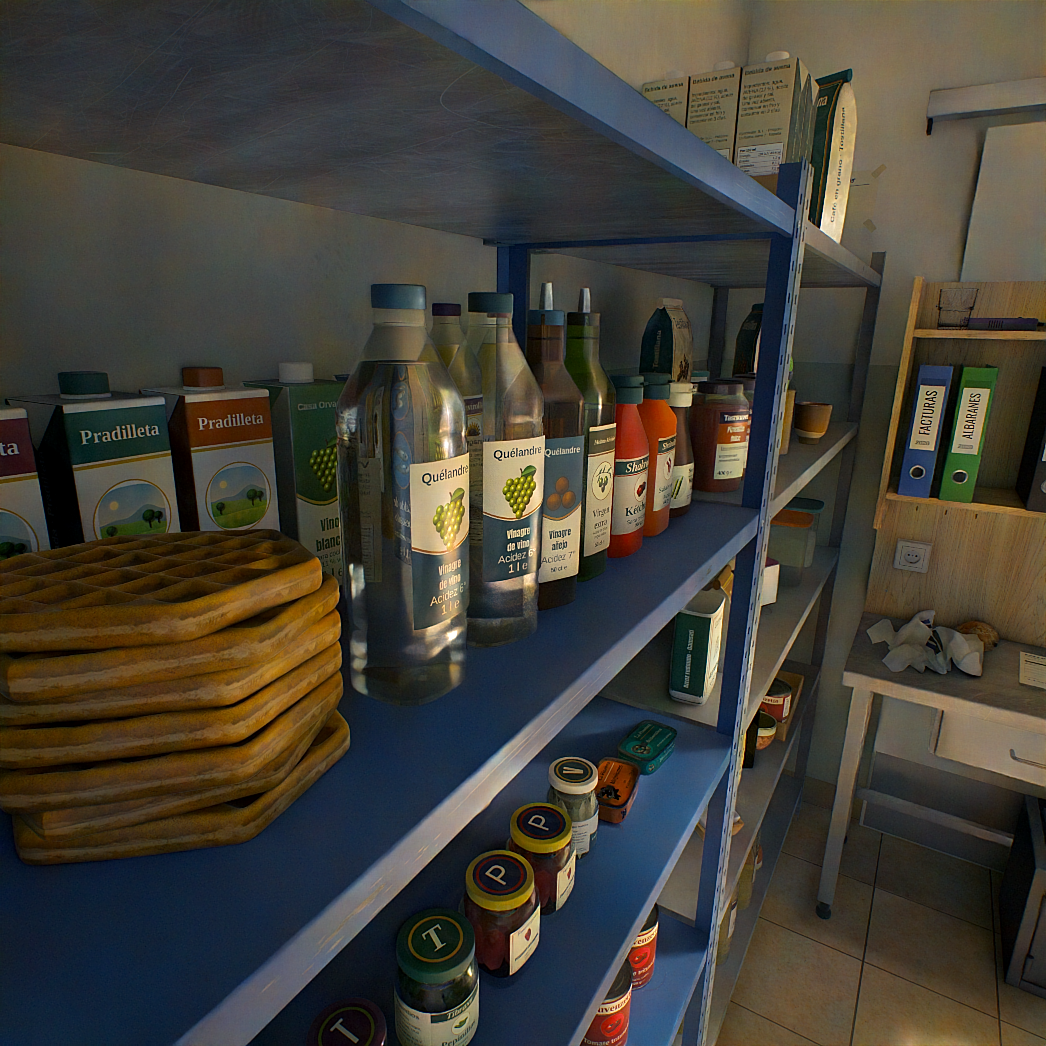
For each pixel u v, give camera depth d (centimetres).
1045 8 167.3
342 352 86.4
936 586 197.8
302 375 63.7
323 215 80.5
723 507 102.4
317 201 75.9
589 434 66.5
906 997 173.3
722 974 162.8
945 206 186.0
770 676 132.8
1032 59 170.5
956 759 167.4
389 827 36.2
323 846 34.8
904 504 197.3
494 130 46.7
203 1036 26.1
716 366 217.6
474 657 54.9
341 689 41.0
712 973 128.6
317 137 49.4
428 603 45.4
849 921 195.3
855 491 213.5
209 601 31.9
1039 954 171.7
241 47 33.3
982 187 177.1
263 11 29.4
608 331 151.3
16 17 30.4
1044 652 185.3
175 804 33.7
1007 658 181.4
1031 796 193.2
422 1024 58.8
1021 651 185.6
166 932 29.8
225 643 32.3
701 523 93.8
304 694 37.8
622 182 62.7
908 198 189.8
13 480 42.9
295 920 30.5
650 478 84.8
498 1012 66.6
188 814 34.1
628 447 75.4
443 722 45.9
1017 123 174.7
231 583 35.9
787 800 223.5
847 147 130.3
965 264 182.5
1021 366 176.3
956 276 188.3
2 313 55.1
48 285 57.5
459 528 46.6
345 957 72.0
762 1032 164.0
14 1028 25.7
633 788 94.7
